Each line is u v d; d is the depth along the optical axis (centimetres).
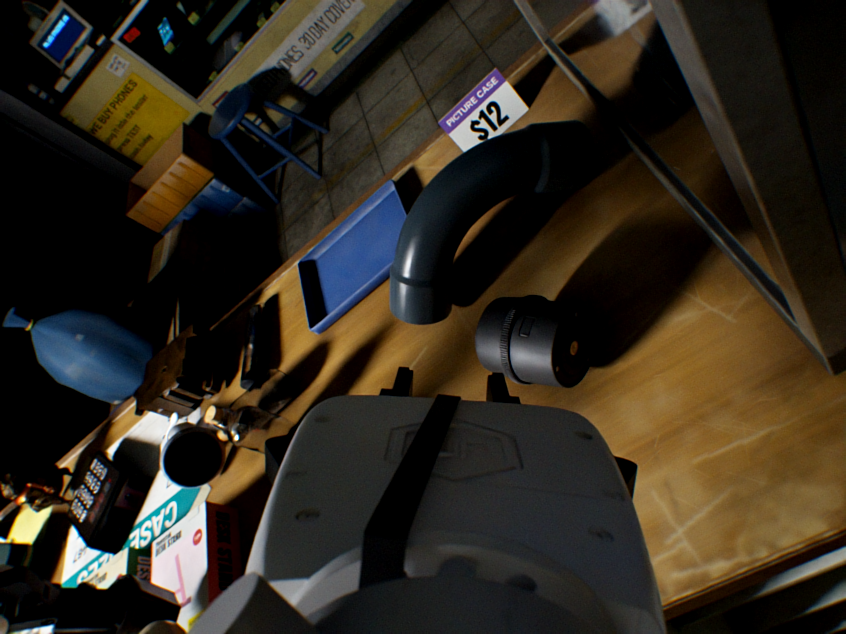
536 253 49.8
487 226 55.0
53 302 348.6
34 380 391.4
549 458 16.5
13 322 177.7
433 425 17.2
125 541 72.1
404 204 62.9
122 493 72.1
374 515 11.4
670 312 40.0
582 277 45.8
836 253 23.6
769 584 54.9
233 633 7.9
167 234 270.5
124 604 46.7
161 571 57.8
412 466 14.0
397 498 12.2
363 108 279.1
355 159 263.6
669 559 33.8
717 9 14.5
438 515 13.3
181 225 264.1
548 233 49.9
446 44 255.4
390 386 54.2
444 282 49.1
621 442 38.4
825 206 21.3
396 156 243.1
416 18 283.4
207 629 8.5
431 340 53.3
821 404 32.2
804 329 29.8
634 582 12.0
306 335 66.2
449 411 18.8
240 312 78.1
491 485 14.7
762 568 30.9
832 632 90.2
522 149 45.0
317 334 64.9
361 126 272.9
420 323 50.8
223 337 76.4
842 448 30.8
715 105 16.9
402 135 247.0
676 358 38.4
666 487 35.5
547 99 57.1
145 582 49.4
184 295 220.0
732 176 21.1
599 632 9.9
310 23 272.9
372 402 20.0
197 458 63.7
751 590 55.6
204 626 8.7
